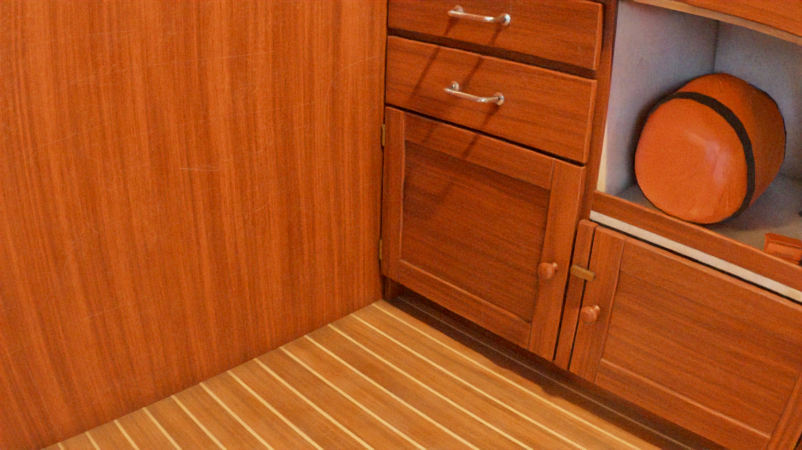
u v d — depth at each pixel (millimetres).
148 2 913
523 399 1210
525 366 1306
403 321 1445
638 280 1029
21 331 904
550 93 1051
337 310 1429
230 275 1191
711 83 1010
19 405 923
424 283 1388
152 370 1120
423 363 1308
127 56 918
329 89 1225
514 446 1092
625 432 1118
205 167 1084
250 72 1089
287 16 1105
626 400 1173
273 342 1320
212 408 1146
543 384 1252
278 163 1194
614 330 1086
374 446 1086
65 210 917
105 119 924
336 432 1113
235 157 1122
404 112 1300
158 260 1069
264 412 1149
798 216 1093
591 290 1093
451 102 1207
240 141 1119
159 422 1095
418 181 1332
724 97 973
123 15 890
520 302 1223
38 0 778
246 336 1263
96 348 1021
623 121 1085
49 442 984
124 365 1073
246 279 1221
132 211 1006
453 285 1335
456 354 1339
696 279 944
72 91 869
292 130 1193
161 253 1069
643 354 1054
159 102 984
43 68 822
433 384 1248
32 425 950
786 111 1269
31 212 873
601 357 1119
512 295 1233
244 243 1193
